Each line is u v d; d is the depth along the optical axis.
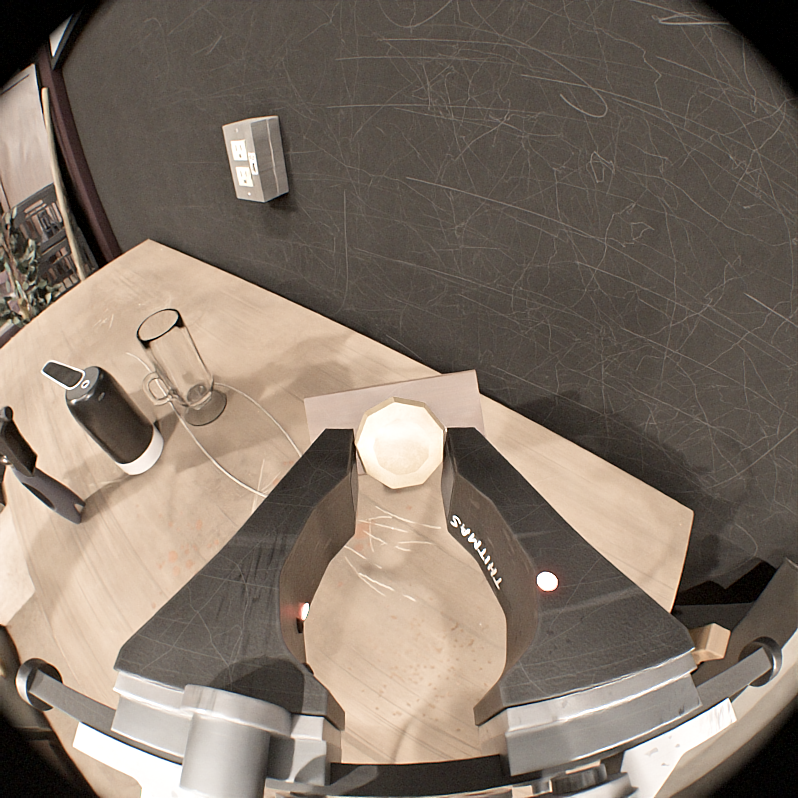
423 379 0.202
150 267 0.720
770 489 0.259
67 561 0.287
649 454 0.363
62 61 0.486
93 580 0.279
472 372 0.203
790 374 0.193
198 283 0.645
